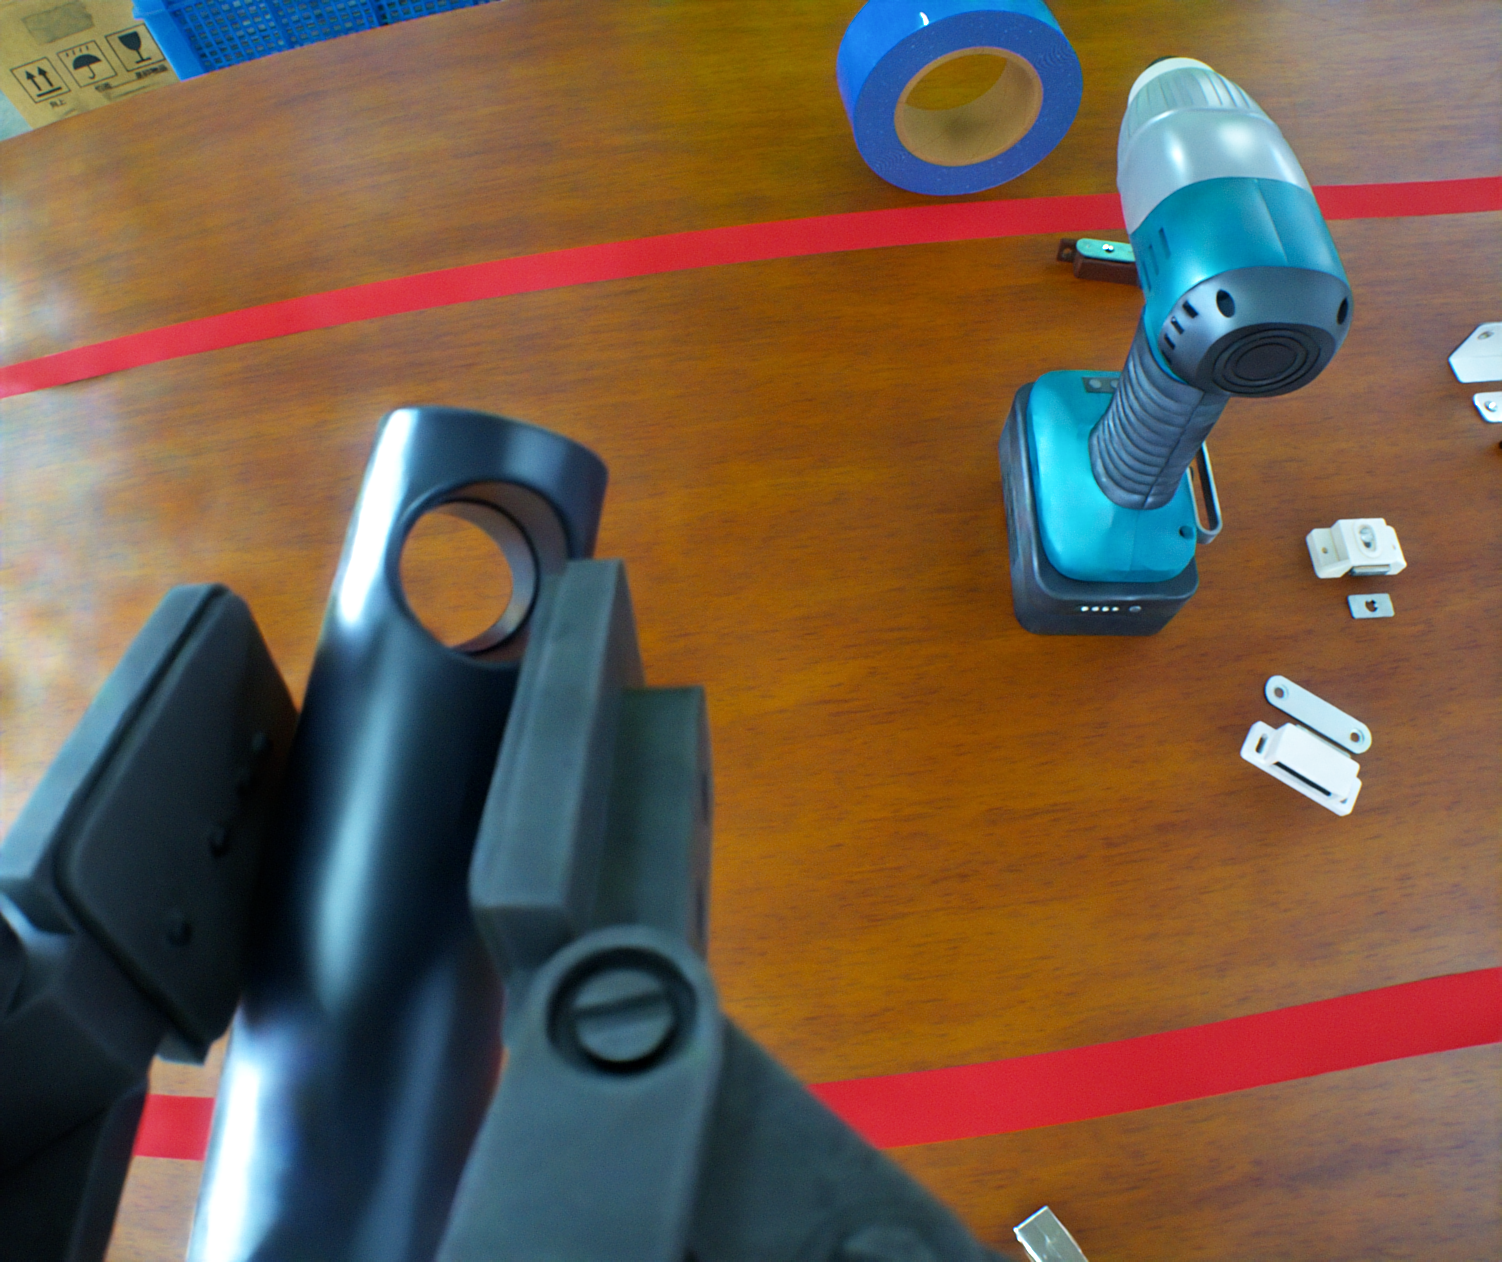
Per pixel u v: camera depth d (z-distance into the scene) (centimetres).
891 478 46.9
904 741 41.6
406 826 8.7
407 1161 8.4
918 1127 35.0
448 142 62.4
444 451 9.2
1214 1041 34.2
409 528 9.3
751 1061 5.7
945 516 45.7
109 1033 7.2
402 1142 8.4
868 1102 35.7
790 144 57.6
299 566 50.0
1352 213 49.8
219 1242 8.3
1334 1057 33.0
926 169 52.2
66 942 7.0
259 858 9.6
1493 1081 31.5
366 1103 8.3
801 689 43.3
